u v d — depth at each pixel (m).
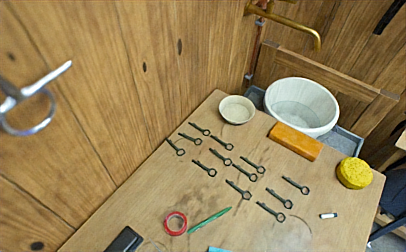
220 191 0.678
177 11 0.543
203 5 0.612
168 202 0.658
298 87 1.040
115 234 0.608
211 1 0.636
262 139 0.781
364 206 0.660
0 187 0.392
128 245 0.566
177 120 0.801
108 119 0.529
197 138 0.770
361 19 1.204
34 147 0.409
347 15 1.229
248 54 1.053
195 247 0.595
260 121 0.823
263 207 0.647
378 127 1.524
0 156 0.367
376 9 1.147
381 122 1.490
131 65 0.509
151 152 0.761
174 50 0.603
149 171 0.709
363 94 0.956
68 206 0.557
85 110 0.464
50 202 0.502
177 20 0.558
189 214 0.641
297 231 0.620
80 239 0.598
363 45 1.274
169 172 0.708
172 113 0.750
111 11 0.405
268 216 0.641
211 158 0.738
